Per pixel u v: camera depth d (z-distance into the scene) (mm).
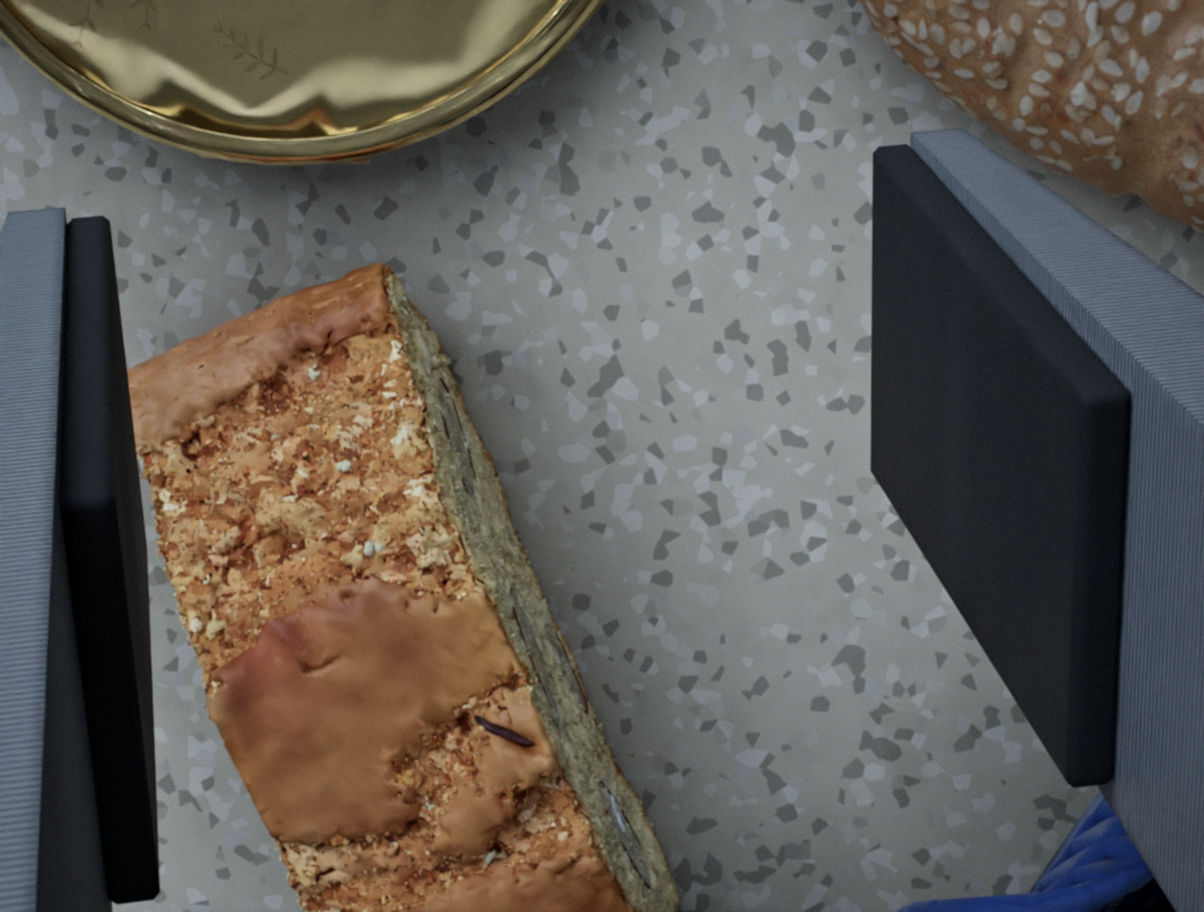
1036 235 119
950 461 126
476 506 297
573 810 290
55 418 105
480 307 311
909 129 303
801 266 307
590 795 299
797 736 316
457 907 290
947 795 315
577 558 315
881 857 317
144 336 315
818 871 318
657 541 314
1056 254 117
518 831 290
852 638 313
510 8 292
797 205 305
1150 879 273
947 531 128
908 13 283
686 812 319
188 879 326
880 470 139
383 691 287
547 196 308
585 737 305
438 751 290
